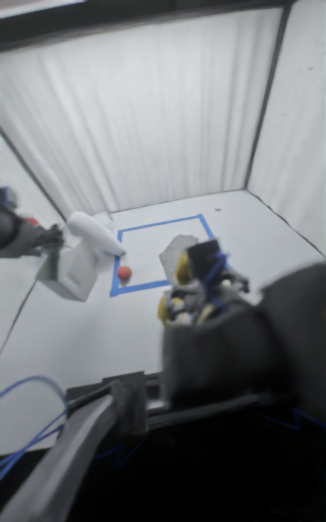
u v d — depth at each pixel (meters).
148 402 0.405
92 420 0.222
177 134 0.830
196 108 0.760
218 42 0.610
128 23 0.526
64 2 0.387
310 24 0.512
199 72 0.665
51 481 0.138
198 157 0.933
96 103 0.691
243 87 0.724
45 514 0.119
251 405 0.377
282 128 0.730
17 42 0.515
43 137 0.746
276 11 0.564
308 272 0.073
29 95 0.633
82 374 0.466
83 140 0.785
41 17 0.555
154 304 0.598
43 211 0.911
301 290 0.070
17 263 0.687
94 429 0.216
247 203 0.990
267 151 0.854
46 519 0.118
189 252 0.175
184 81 0.685
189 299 0.226
